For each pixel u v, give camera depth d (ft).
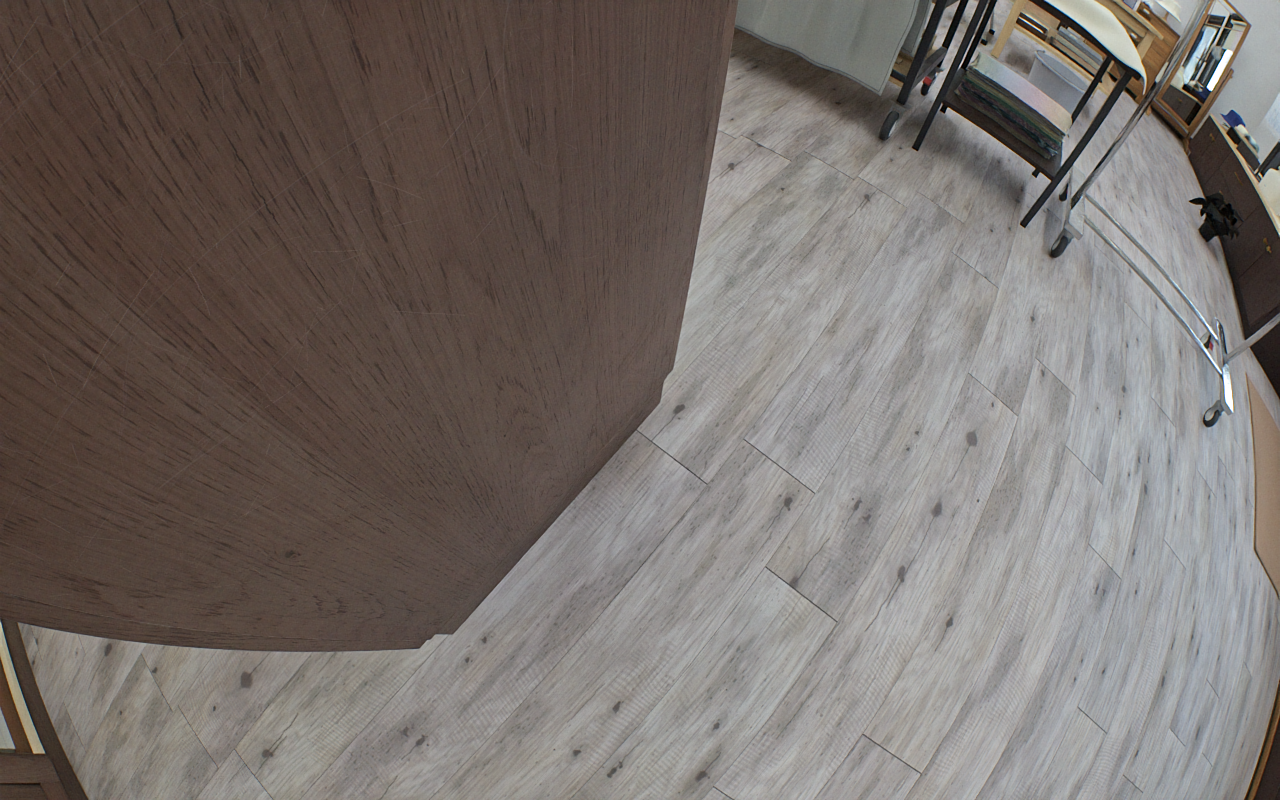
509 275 0.968
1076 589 2.309
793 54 4.432
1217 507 2.442
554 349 1.343
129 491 0.471
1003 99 2.946
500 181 0.768
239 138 0.373
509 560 2.292
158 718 1.944
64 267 0.266
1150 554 2.349
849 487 2.596
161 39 0.222
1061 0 1.771
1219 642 1.956
